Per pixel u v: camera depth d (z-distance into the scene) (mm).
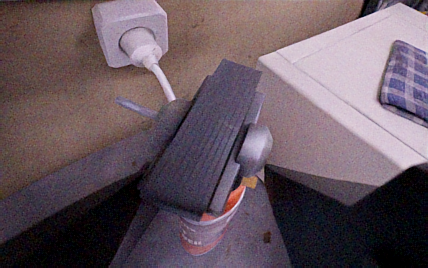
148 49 205
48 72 214
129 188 60
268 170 79
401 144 164
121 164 301
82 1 202
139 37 212
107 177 284
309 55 256
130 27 212
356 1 703
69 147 286
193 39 342
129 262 231
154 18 227
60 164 293
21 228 243
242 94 86
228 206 153
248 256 247
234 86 88
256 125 90
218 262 240
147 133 356
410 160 151
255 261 245
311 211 51
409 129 180
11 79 198
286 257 253
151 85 332
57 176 277
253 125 89
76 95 250
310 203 52
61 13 194
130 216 62
